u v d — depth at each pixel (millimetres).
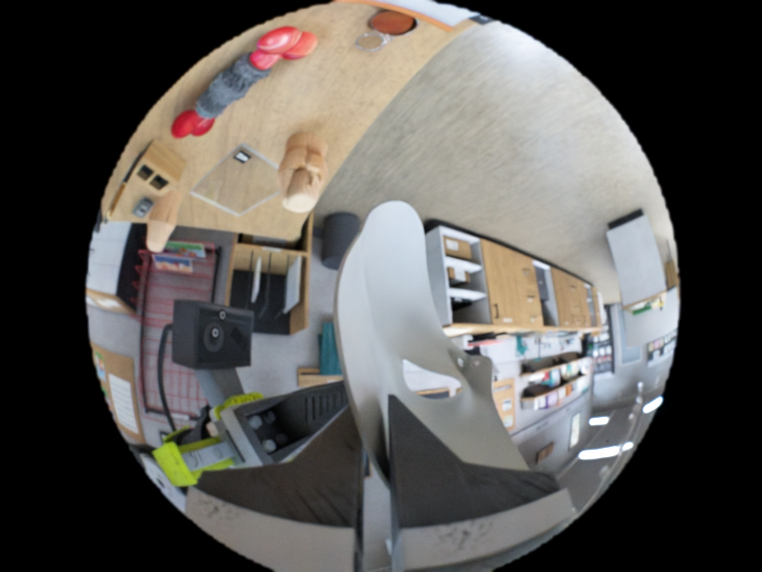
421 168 1656
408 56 198
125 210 343
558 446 3672
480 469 54
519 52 678
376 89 246
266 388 1853
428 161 1587
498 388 3035
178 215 431
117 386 1117
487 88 985
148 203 346
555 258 3148
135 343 1361
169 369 1490
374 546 1805
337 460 59
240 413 120
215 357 168
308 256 1792
